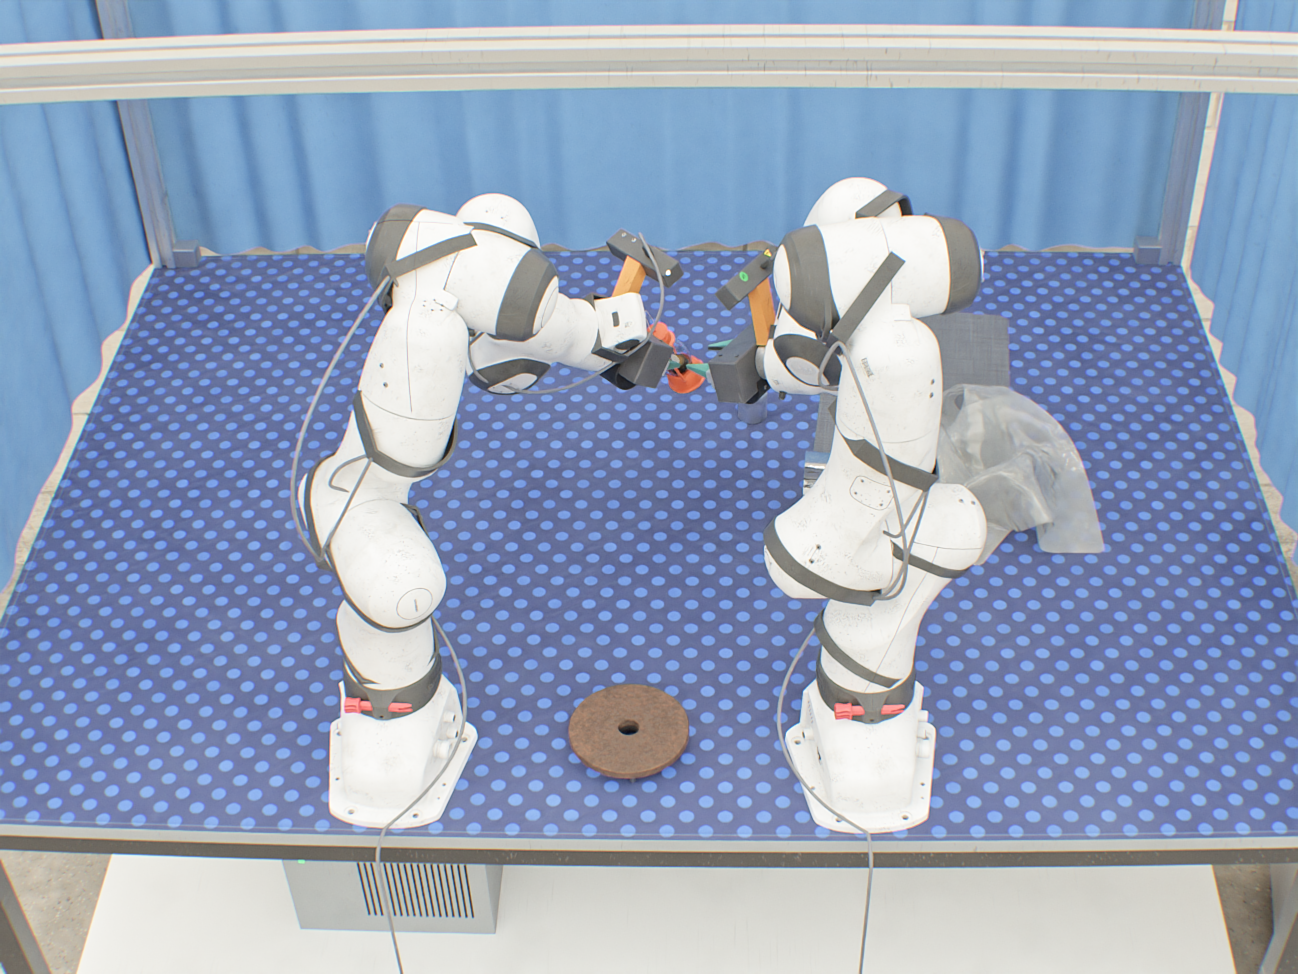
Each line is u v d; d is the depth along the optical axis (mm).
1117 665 2326
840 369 2249
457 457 2695
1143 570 2464
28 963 2385
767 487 2623
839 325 1822
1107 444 2678
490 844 2147
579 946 2715
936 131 2958
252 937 2738
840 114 2947
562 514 2589
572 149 2999
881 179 3034
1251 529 2522
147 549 2554
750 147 3009
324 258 3133
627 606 2439
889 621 2052
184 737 2273
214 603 2464
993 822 2133
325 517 2027
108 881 2825
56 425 2706
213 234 3131
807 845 2128
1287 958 2277
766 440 2707
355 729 2156
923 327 1832
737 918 2747
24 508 2593
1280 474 2566
